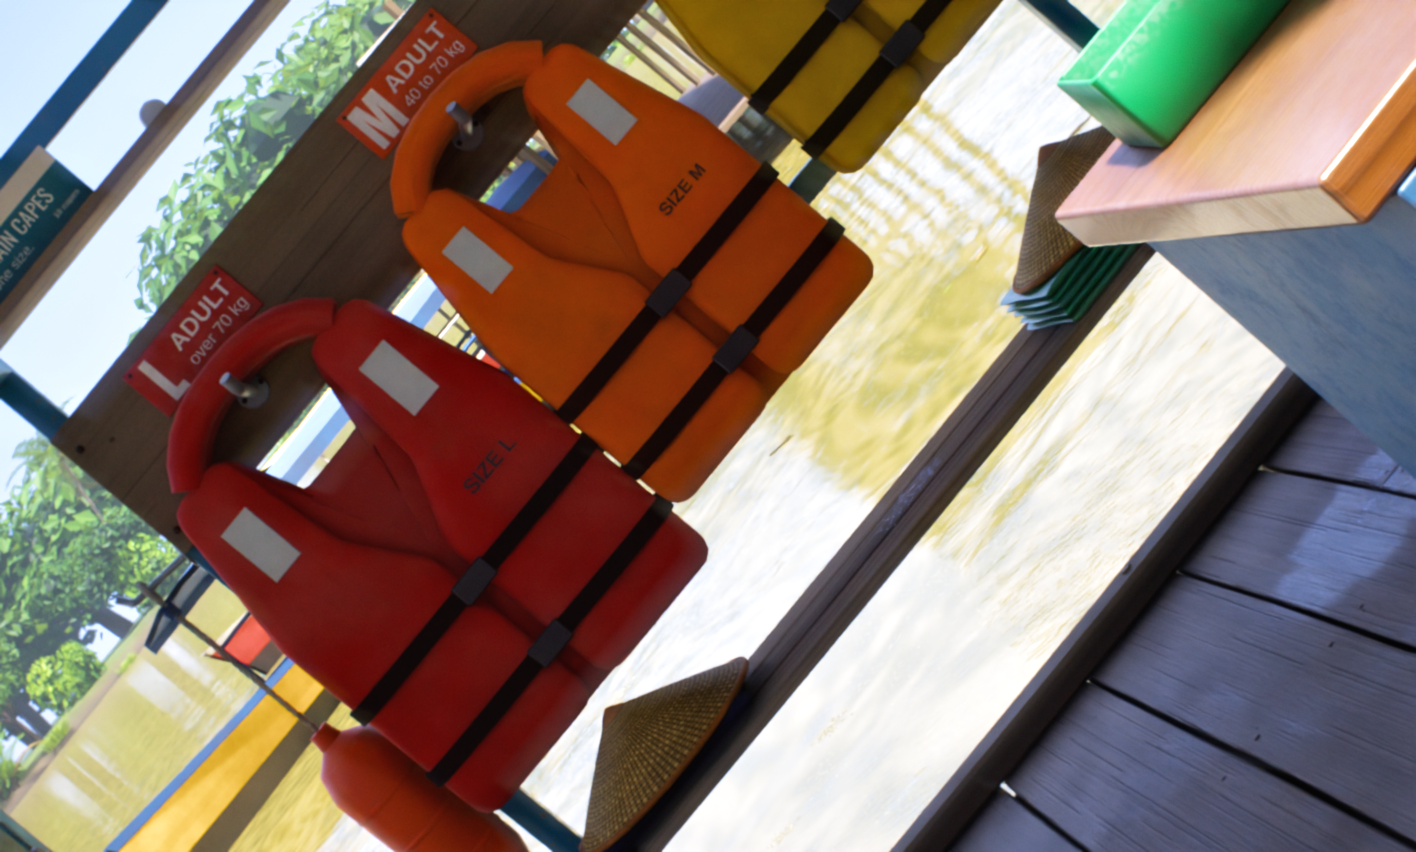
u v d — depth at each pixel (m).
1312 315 1.595
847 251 4.000
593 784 3.932
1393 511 3.706
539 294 3.953
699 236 3.973
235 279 4.045
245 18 3.820
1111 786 3.889
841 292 4.000
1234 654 3.848
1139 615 4.333
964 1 4.001
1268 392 4.387
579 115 3.949
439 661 3.959
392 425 3.943
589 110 3.949
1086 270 3.866
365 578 3.944
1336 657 3.512
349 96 4.051
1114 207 1.628
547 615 3.974
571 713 3.986
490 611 3.970
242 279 4.046
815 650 3.836
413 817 4.078
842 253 3.998
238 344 3.918
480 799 3.974
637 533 3.973
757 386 3.998
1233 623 3.943
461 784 3.970
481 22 4.067
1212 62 1.605
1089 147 3.920
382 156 4.056
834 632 3.837
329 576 3.938
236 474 3.928
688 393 3.971
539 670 3.968
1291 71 1.471
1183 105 1.607
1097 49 1.717
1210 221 1.477
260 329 3.919
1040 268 3.910
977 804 4.312
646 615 3.990
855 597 3.839
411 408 3.939
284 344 3.944
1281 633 3.747
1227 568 4.139
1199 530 4.332
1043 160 3.963
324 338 3.931
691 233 3.972
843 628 3.839
